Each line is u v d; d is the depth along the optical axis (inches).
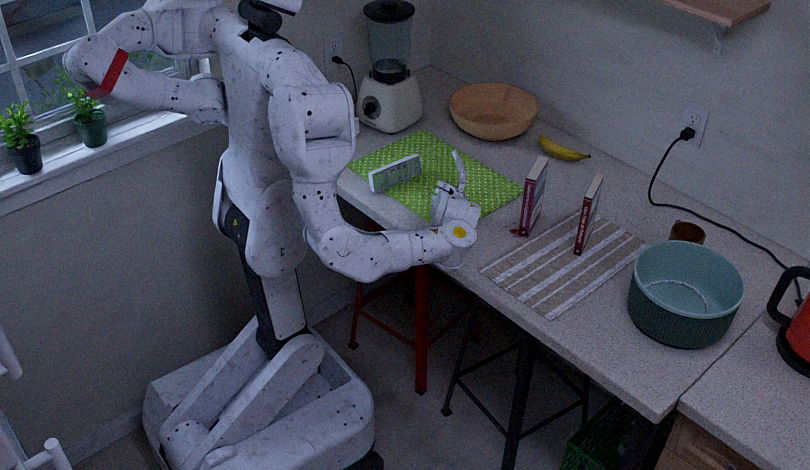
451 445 96.61
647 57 75.47
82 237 79.15
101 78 58.25
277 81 55.39
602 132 84.55
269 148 63.66
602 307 65.55
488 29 91.48
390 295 118.71
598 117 84.06
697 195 77.94
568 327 63.70
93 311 84.96
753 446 53.74
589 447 95.99
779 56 64.24
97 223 79.61
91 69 57.69
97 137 73.20
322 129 55.02
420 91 89.00
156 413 84.85
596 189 67.36
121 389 93.90
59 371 85.68
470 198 77.98
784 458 52.79
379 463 88.99
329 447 79.57
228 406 84.85
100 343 87.95
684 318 58.53
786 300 65.90
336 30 88.88
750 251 71.33
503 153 84.97
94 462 94.24
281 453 78.45
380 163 83.18
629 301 63.95
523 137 87.66
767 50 64.90
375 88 86.09
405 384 104.65
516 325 79.92
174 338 95.96
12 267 74.96
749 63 66.87
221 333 101.52
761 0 62.57
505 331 112.43
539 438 97.26
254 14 57.74
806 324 57.88
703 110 72.74
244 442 79.52
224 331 101.73
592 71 81.87
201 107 64.96
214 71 80.26
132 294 87.72
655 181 80.63
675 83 74.19
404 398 102.72
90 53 57.56
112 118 77.70
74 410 90.15
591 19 78.86
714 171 75.00
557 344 62.67
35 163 69.97
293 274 73.72
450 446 96.49
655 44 74.03
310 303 111.36
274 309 74.68
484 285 67.90
